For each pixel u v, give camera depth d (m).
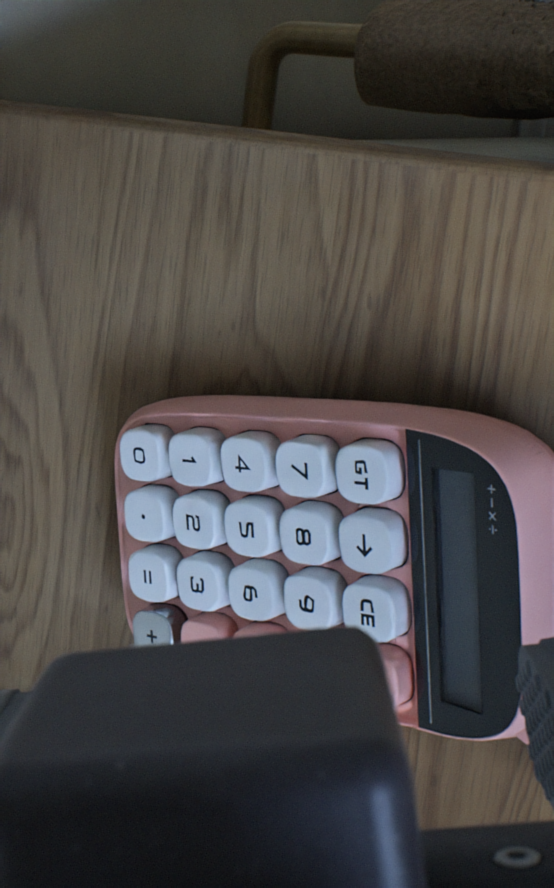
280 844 0.092
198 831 0.093
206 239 0.409
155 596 0.411
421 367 0.372
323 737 0.094
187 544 0.399
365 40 0.467
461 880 0.117
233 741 0.096
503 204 0.351
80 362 0.447
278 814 0.092
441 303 0.365
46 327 0.454
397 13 0.465
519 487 0.325
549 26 0.433
